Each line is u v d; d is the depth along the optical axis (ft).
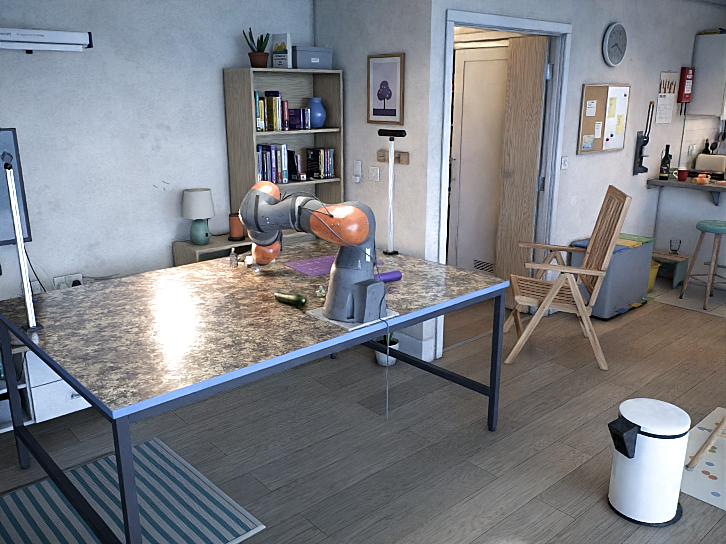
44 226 11.092
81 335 7.712
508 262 16.254
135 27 11.412
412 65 11.963
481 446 10.165
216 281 9.902
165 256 12.699
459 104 17.128
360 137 13.408
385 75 12.464
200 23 12.188
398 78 12.221
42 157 10.844
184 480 9.255
